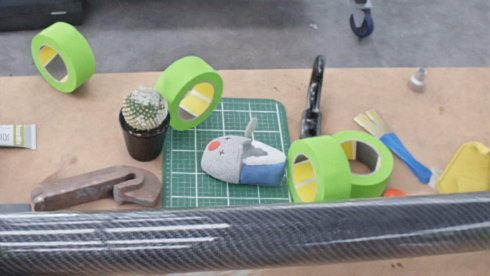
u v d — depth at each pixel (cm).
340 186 96.9
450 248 89.3
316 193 98.4
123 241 86.4
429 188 108.4
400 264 97.9
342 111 121.3
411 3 307.6
